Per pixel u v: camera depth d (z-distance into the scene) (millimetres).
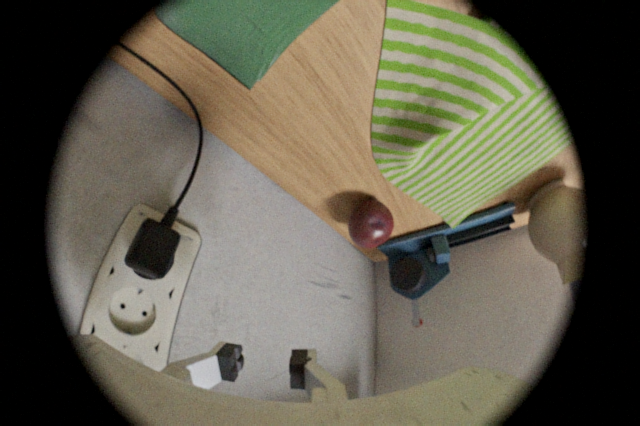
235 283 161
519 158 120
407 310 388
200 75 102
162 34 58
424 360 293
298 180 224
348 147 171
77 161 53
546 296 157
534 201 154
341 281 333
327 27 75
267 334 170
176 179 134
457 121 93
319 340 233
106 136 74
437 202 225
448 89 87
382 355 365
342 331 288
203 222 151
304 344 207
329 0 55
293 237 256
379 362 358
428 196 218
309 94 125
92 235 64
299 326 212
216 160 178
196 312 120
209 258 147
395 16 59
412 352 322
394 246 336
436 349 289
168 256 91
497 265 276
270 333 174
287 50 91
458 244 274
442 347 283
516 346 165
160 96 120
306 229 288
